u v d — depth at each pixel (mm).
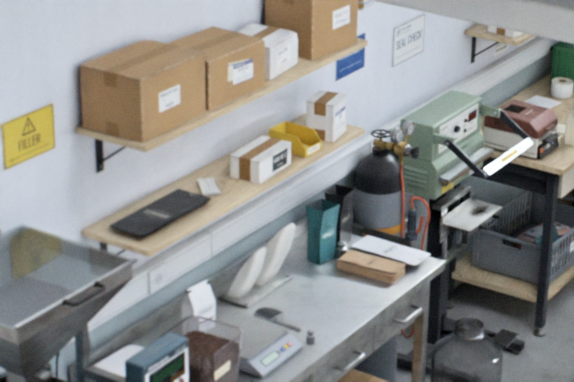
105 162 4737
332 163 5930
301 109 5711
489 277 7105
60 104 4482
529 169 6733
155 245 4633
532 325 7100
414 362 5883
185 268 5193
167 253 5120
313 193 5853
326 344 5098
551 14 1841
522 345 6825
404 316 5586
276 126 5408
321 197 6006
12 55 4252
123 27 4658
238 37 4916
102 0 4540
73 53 4480
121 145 4498
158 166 4990
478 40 6960
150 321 5105
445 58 6700
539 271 6886
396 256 5680
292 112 5659
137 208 4870
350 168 6070
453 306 7227
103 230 4708
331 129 5463
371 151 6175
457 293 7352
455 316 7136
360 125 6152
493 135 6753
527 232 7364
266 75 5036
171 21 4866
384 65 6212
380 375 6338
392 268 5557
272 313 5209
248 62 4863
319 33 5239
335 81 5888
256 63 4905
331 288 5471
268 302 5346
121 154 4799
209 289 5054
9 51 4237
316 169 5854
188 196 4920
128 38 4692
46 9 4331
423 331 5817
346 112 6024
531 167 6689
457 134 6352
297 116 5698
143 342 5039
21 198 4428
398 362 6646
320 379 5112
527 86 7602
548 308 7264
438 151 6230
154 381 4199
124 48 4634
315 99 5468
